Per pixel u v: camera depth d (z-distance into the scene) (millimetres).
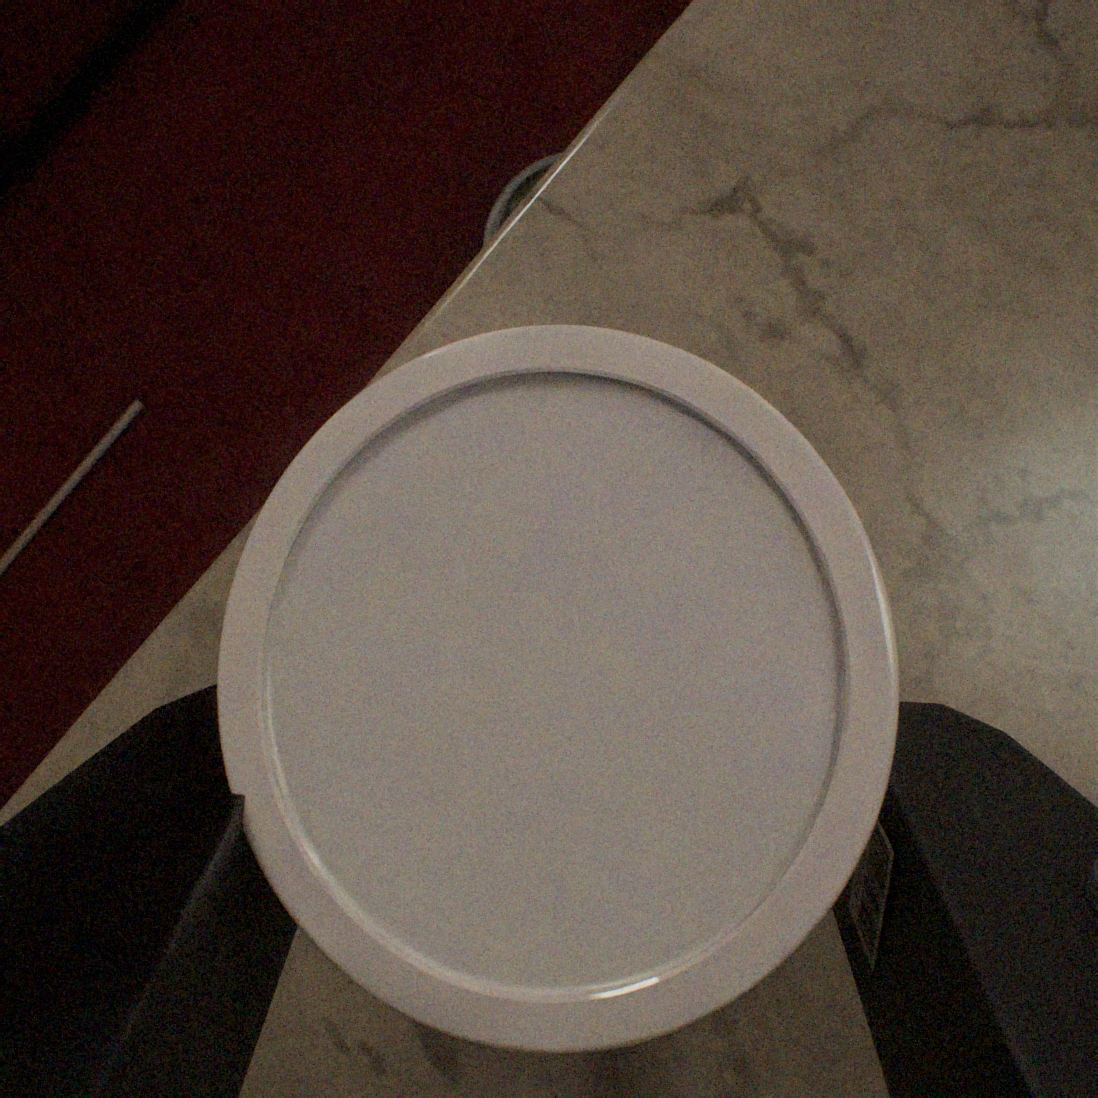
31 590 507
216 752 93
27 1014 65
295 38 531
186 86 536
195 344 513
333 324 504
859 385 177
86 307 525
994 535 170
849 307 179
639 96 191
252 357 508
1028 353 174
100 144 539
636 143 190
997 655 167
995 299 176
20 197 542
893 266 179
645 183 188
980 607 169
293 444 498
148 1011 67
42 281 532
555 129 501
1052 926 73
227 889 83
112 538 504
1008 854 80
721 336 182
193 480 502
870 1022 92
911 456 174
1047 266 175
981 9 184
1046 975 68
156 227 526
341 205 513
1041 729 165
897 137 183
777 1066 163
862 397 177
